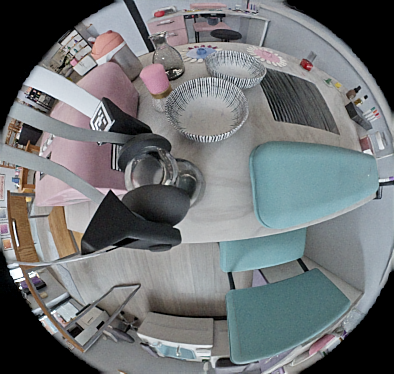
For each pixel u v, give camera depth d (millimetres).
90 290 1002
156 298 921
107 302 970
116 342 514
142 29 181
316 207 83
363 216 219
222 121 163
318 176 83
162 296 917
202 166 167
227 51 130
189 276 908
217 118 163
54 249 1108
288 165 87
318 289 193
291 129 158
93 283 996
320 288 191
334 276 309
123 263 962
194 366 403
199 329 673
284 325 135
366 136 97
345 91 136
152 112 178
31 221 1352
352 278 172
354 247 241
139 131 72
